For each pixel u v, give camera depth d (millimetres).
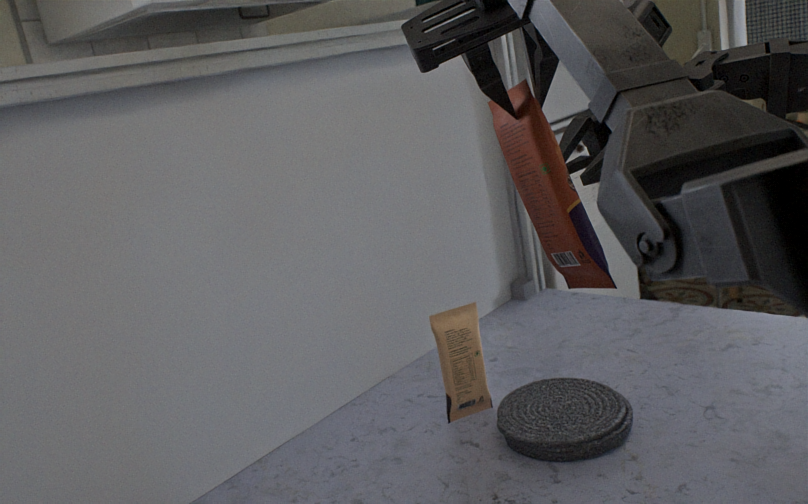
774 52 638
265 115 1000
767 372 998
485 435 969
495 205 1418
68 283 809
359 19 2333
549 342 1228
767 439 846
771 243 239
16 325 770
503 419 944
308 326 1073
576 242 585
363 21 2273
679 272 277
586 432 877
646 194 307
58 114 794
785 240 241
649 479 813
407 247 1230
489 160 1397
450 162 1308
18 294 771
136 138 862
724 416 910
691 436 880
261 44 944
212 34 1906
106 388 847
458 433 987
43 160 784
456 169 1322
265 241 1009
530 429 907
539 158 581
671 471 820
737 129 307
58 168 796
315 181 1072
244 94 973
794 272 240
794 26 3589
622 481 818
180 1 1293
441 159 1288
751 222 238
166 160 892
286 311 1041
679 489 786
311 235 1070
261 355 1011
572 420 911
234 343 977
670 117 306
